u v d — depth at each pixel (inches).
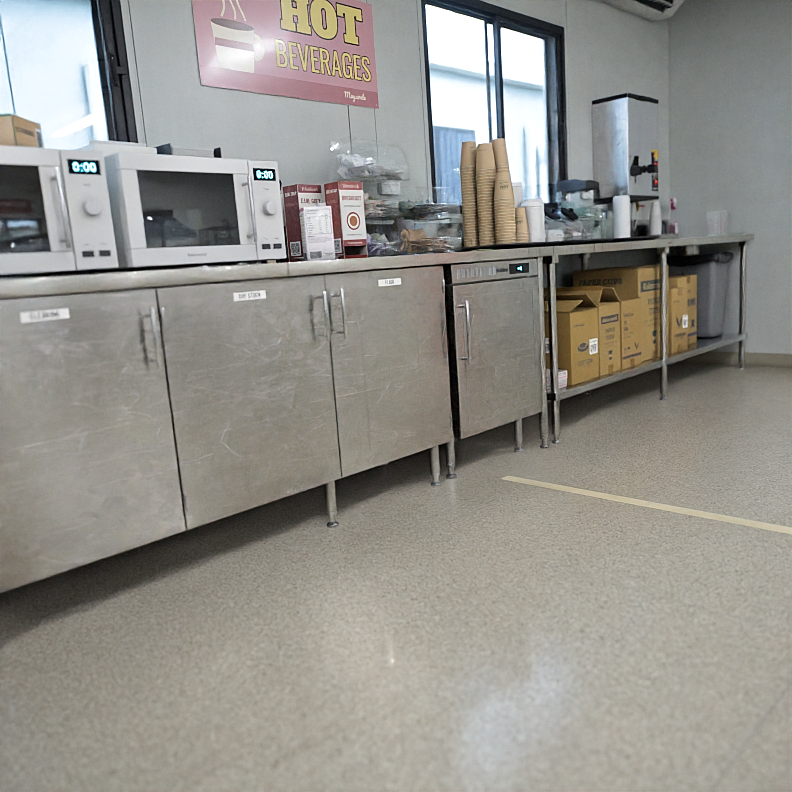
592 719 54.99
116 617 77.28
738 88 190.64
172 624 74.82
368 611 74.63
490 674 61.85
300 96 114.51
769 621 67.20
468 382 112.82
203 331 80.63
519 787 48.51
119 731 57.63
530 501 104.27
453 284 111.90
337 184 106.45
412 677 62.23
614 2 175.97
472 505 104.31
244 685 62.82
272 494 89.04
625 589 75.46
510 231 122.23
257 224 89.17
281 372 88.59
